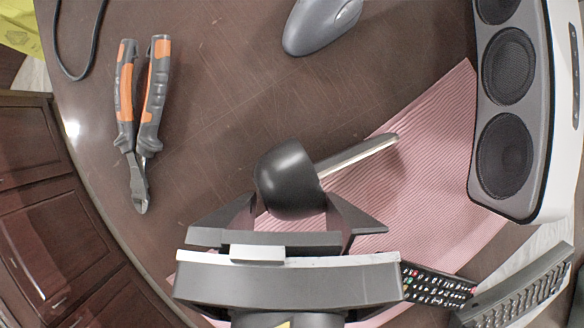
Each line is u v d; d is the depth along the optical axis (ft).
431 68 0.694
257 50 0.712
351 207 0.480
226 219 0.400
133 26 0.705
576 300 0.787
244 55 0.715
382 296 0.273
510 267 0.793
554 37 0.305
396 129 0.722
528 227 0.762
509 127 0.521
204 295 0.279
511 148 0.493
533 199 0.402
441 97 0.698
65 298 2.087
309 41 0.648
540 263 0.734
